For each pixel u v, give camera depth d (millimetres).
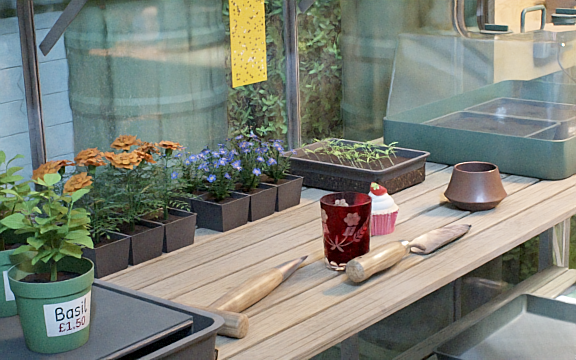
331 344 1322
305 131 4112
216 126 3505
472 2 2919
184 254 1633
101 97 3369
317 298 1439
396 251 1516
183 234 1657
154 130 3372
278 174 1846
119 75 3329
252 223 1776
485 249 1609
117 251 1556
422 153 1977
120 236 1581
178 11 3312
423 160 1961
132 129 3367
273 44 4137
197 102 3408
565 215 1786
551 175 1960
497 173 1792
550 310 2624
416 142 2131
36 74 1653
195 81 3397
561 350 2445
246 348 1299
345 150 2066
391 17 2946
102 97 3368
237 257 1611
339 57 3894
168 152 1642
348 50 3086
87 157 1609
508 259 3645
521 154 1987
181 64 3354
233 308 1368
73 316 1127
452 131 2071
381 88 3015
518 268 3676
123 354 1138
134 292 1313
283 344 1297
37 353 1134
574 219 3482
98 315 1232
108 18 3288
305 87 4067
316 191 1949
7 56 3561
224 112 3565
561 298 2712
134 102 3341
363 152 2046
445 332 2573
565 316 2601
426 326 3179
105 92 3359
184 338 1172
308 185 1970
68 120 3794
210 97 3448
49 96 3716
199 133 3444
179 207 1780
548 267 2982
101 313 1237
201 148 3460
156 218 1675
